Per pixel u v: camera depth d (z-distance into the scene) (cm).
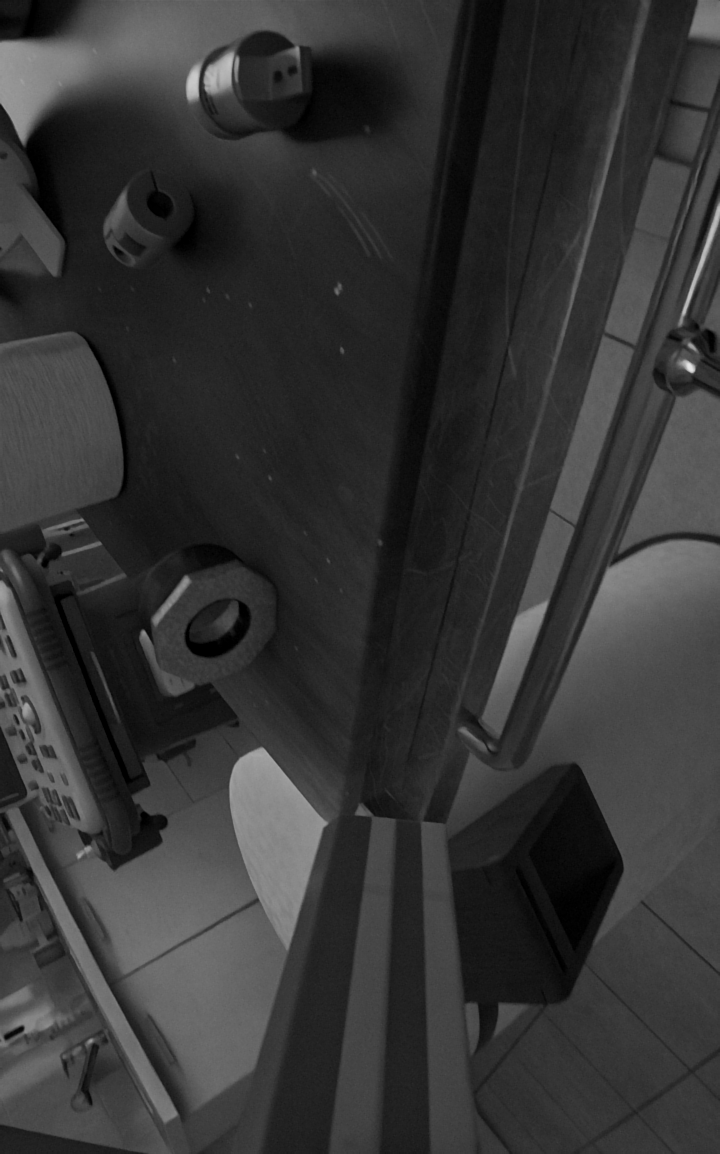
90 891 204.4
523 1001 47.5
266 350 29.1
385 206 21.3
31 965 225.9
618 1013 145.4
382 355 23.7
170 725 140.2
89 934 194.2
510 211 22.0
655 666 73.9
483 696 34.4
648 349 20.7
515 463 28.4
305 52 19.6
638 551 105.0
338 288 24.3
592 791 63.4
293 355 27.7
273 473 31.8
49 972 225.3
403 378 23.3
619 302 96.1
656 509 102.4
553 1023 166.6
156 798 232.2
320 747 37.2
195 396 35.5
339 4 19.8
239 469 34.3
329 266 24.3
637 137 19.3
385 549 27.5
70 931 181.5
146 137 31.2
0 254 47.7
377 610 29.4
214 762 246.1
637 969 136.4
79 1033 211.7
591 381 104.0
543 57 19.3
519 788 60.9
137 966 189.0
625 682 71.5
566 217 22.9
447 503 28.8
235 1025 180.6
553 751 64.1
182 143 29.0
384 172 20.8
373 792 40.0
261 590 34.5
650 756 67.9
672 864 72.6
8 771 134.4
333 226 23.4
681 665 75.0
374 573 28.3
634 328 95.7
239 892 209.9
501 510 29.8
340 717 34.3
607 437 23.1
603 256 21.4
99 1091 199.7
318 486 29.3
